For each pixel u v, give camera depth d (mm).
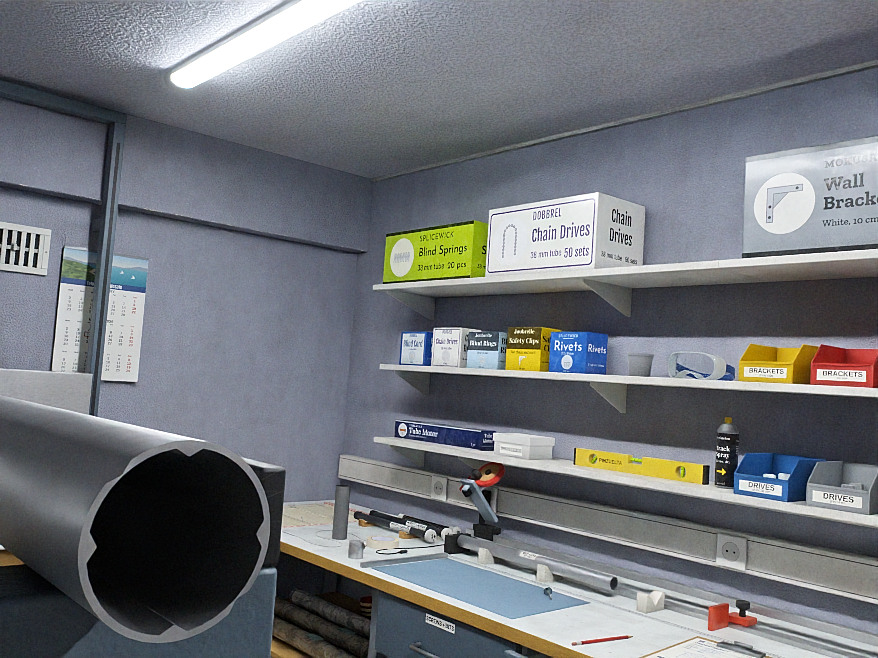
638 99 2451
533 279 2520
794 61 2104
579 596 2193
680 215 2463
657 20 1926
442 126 2839
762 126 2293
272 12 2011
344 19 2036
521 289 2795
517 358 2700
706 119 2429
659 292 2492
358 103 2658
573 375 2442
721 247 2351
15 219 2766
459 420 3097
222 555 176
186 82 2437
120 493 225
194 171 3107
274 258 3422
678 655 1737
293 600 3244
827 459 2072
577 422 2677
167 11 2059
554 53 2156
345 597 3427
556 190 2846
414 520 3051
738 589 2213
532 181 2936
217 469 177
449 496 3025
